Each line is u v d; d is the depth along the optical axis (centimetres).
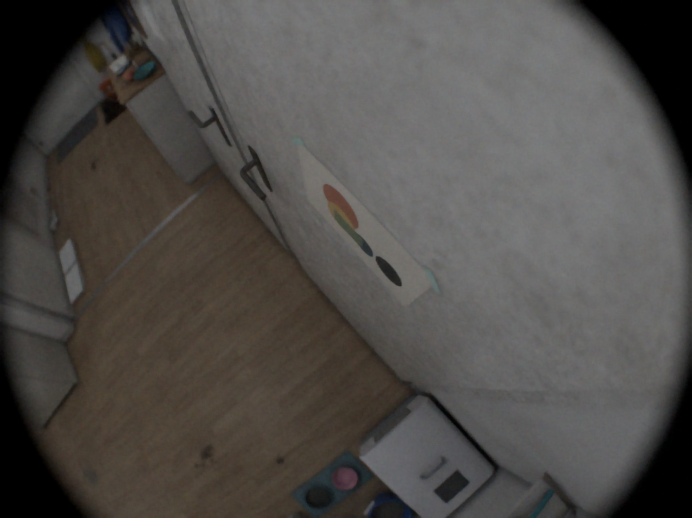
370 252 55.5
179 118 157.7
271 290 181.1
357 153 34.0
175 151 174.8
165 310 179.1
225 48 40.2
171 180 208.9
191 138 177.0
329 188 49.9
